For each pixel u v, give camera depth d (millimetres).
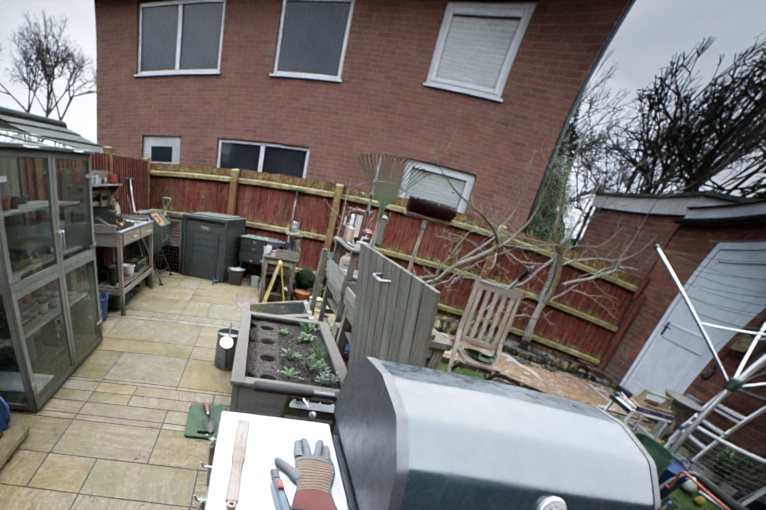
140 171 5092
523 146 4391
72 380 2725
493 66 3965
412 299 1107
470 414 635
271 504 736
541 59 3713
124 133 6271
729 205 3056
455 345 3137
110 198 4084
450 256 4483
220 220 4908
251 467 816
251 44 4732
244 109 5449
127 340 3399
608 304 4366
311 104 5098
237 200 5444
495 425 624
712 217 3176
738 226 2999
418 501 595
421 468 584
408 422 599
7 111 4067
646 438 2335
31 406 2306
